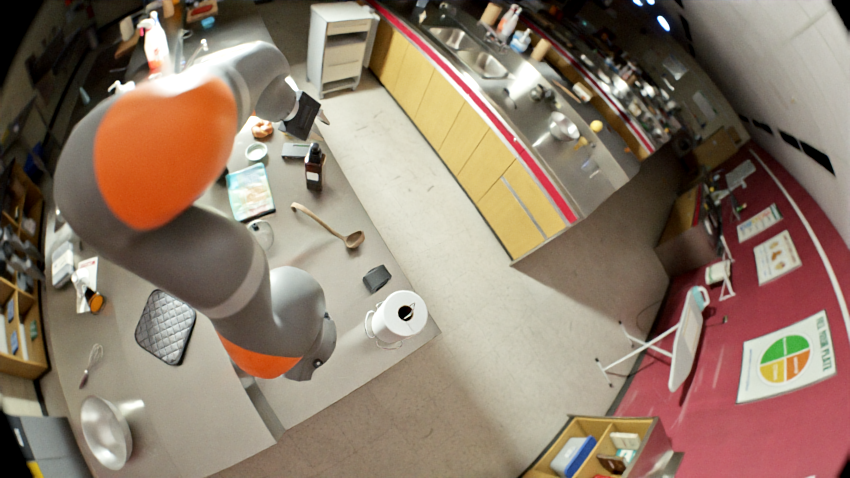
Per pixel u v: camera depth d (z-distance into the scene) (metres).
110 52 0.768
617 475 1.302
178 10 0.981
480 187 2.230
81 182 0.084
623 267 2.996
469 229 2.362
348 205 1.050
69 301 0.412
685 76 5.636
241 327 0.324
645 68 6.651
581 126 1.882
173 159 0.133
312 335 0.486
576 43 3.629
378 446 1.457
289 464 1.215
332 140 2.245
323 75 2.125
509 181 1.963
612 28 6.740
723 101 4.914
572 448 1.621
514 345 2.070
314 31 1.848
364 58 2.361
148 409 0.406
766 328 1.144
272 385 0.709
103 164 0.091
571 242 2.781
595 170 1.861
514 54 2.002
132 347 0.450
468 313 2.049
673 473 0.951
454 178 2.519
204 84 0.153
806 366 0.521
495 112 1.790
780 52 0.475
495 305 2.155
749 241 2.169
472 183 2.284
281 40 2.601
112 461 0.266
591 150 1.907
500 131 1.821
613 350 2.423
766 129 2.145
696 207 3.287
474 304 2.096
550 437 1.837
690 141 6.209
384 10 2.068
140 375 0.434
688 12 1.795
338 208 1.030
